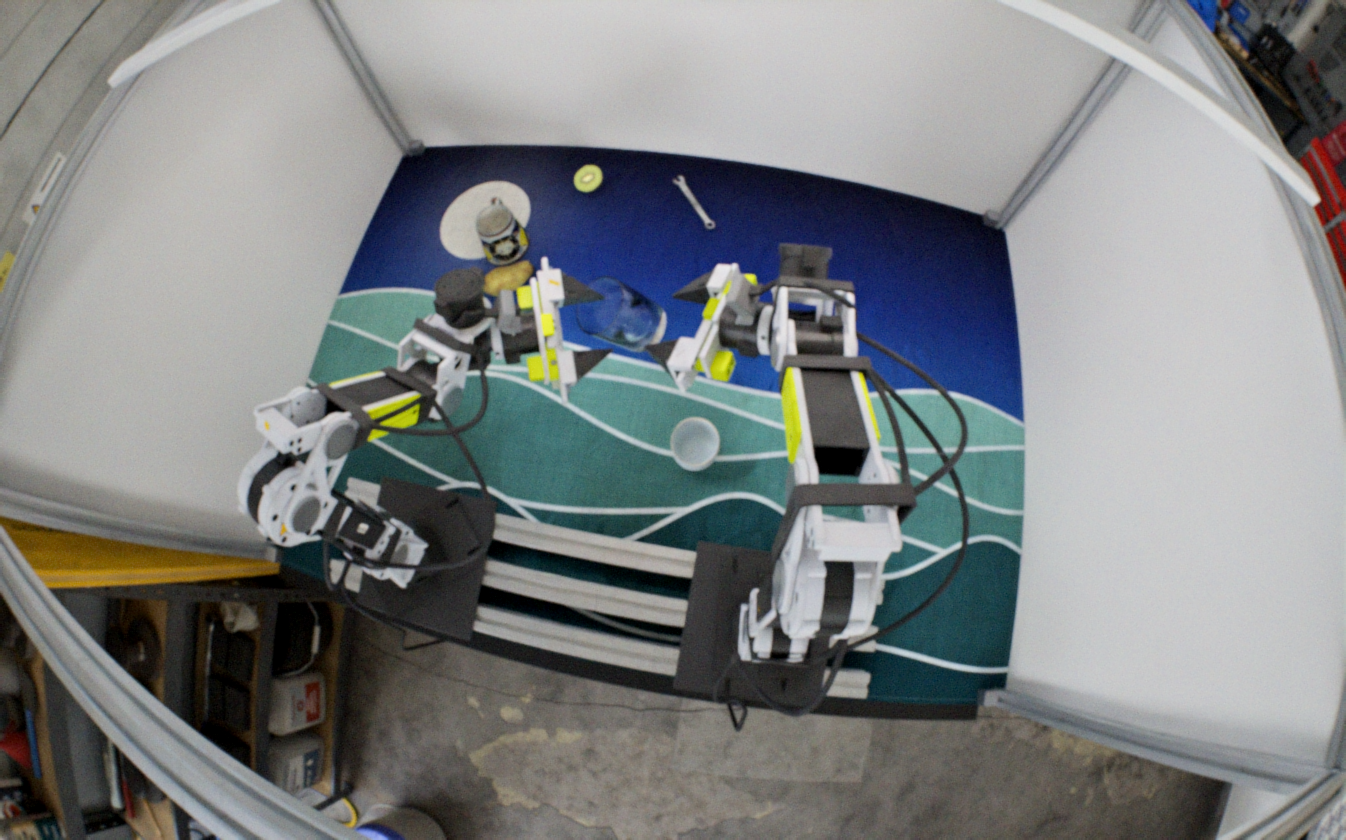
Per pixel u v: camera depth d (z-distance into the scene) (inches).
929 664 29.87
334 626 56.72
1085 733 18.65
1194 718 12.50
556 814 54.40
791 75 30.75
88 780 20.70
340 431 17.49
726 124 36.67
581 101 36.32
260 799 5.85
